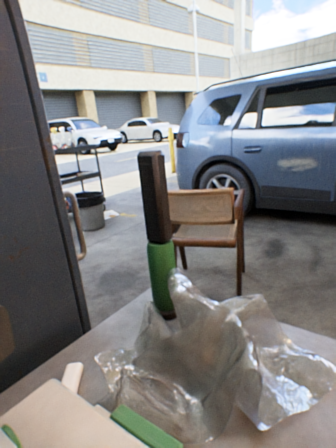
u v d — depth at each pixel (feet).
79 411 0.768
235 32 26.794
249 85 10.748
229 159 11.187
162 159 1.442
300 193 10.247
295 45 24.357
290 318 6.317
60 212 1.549
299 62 24.549
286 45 24.716
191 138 12.087
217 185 12.011
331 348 1.393
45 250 1.508
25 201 1.395
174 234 7.314
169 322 1.664
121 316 1.757
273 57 25.530
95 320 6.843
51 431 0.726
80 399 0.806
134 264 9.342
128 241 11.232
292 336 1.486
